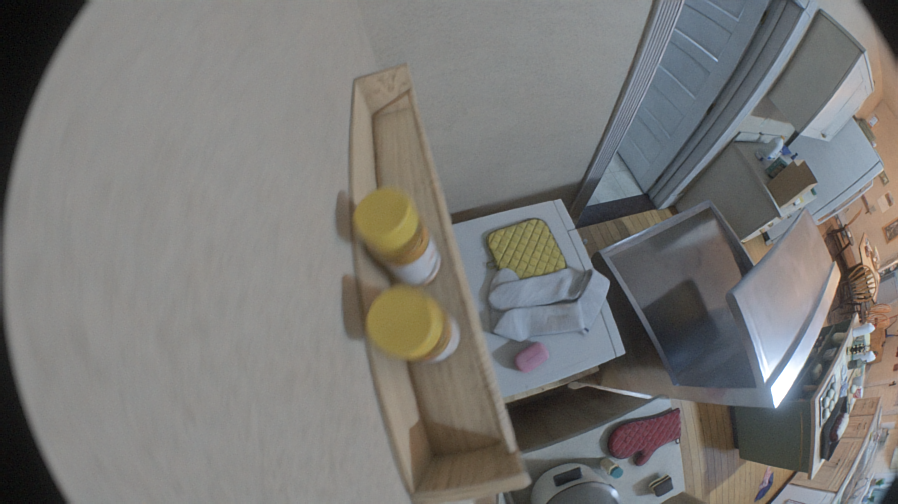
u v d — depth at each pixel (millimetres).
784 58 398
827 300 378
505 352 635
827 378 529
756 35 453
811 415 508
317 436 80
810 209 1104
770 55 451
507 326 627
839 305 1236
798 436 568
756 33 444
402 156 302
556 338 639
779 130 1025
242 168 75
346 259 169
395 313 133
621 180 2092
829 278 404
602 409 907
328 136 174
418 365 219
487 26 497
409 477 130
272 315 81
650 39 524
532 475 653
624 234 1908
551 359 621
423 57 550
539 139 970
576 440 685
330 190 165
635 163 2008
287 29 103
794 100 527
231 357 55
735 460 1131
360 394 129
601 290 651
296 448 65
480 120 818
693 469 1199
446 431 198
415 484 132
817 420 455
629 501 575
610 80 717
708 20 662
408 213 154
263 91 87
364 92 293
